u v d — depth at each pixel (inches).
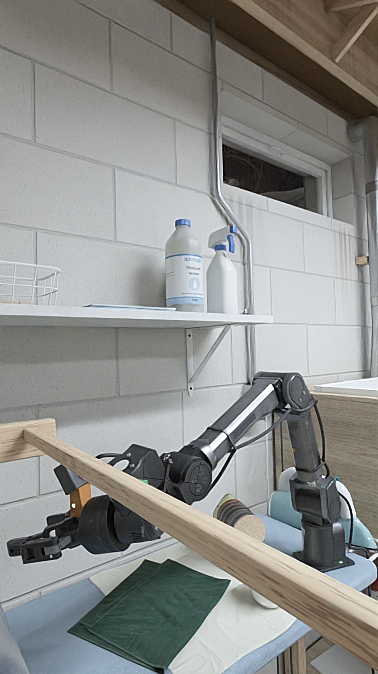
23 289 33.89
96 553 20.39
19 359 33.41
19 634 24.62
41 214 35.16
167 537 41.67
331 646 54.12
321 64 56.85
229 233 40.13
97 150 38.86
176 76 45.52
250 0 46.07
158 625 24.79
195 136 46.87
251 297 49.86
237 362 49.33
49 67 36.27
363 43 62.44
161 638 23.66
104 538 19.66
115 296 39.29
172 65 45.24
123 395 39.30
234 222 48.99
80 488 21.45
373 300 65.09
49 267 27.89
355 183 69.42
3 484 32.17
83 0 38.72
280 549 34.07
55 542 19.29
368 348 69.39
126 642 23.53
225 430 23.91
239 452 48.77
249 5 46.72
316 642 56.31
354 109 82.93
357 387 46.75
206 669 21.49
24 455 16.76
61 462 12.79
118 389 38.99
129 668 21.74
